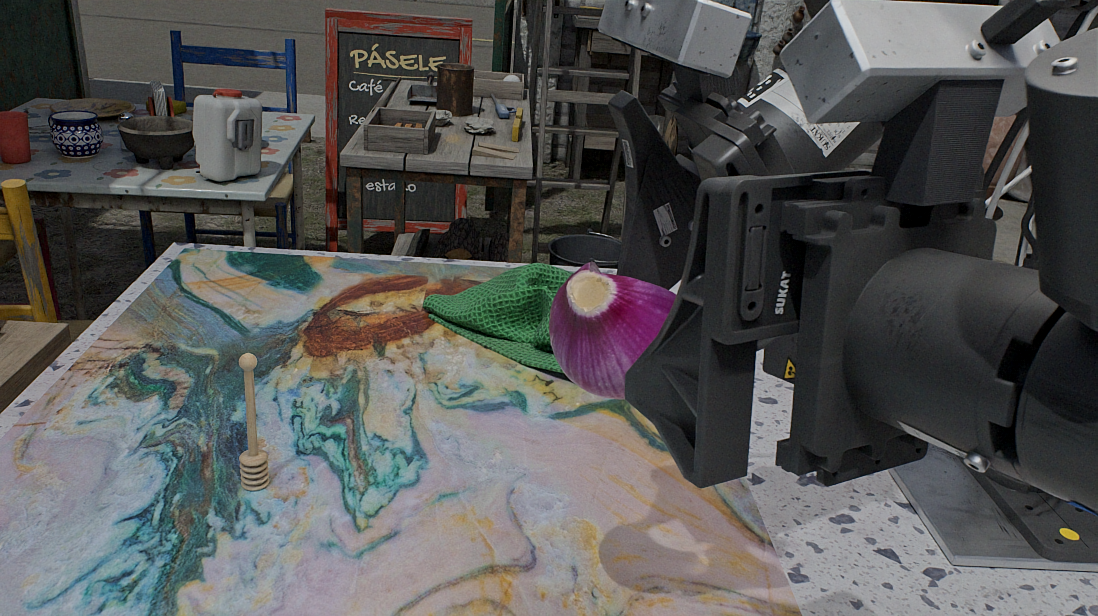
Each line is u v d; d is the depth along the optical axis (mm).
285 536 611
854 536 665
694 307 300
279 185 2876
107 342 843
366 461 699
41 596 545
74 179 1837
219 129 1835
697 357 306
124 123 1943
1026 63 256
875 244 261
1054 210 185
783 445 282
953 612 598
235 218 3766
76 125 1937
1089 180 173
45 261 2459
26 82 4243
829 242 252
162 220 3704
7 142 1871
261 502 643
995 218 4698
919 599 607
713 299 265
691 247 275
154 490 646
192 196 1848
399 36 3261
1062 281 191
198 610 544
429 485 677
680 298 291
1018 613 603
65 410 733
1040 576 640
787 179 261
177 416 737
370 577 581
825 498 706
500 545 620
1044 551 643
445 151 2089
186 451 693
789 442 279
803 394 271
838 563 635
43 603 540
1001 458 230
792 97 391
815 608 591
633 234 455
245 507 636
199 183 1879
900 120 255
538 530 638
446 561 601
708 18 331
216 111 1822
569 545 626
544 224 4018
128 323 882
